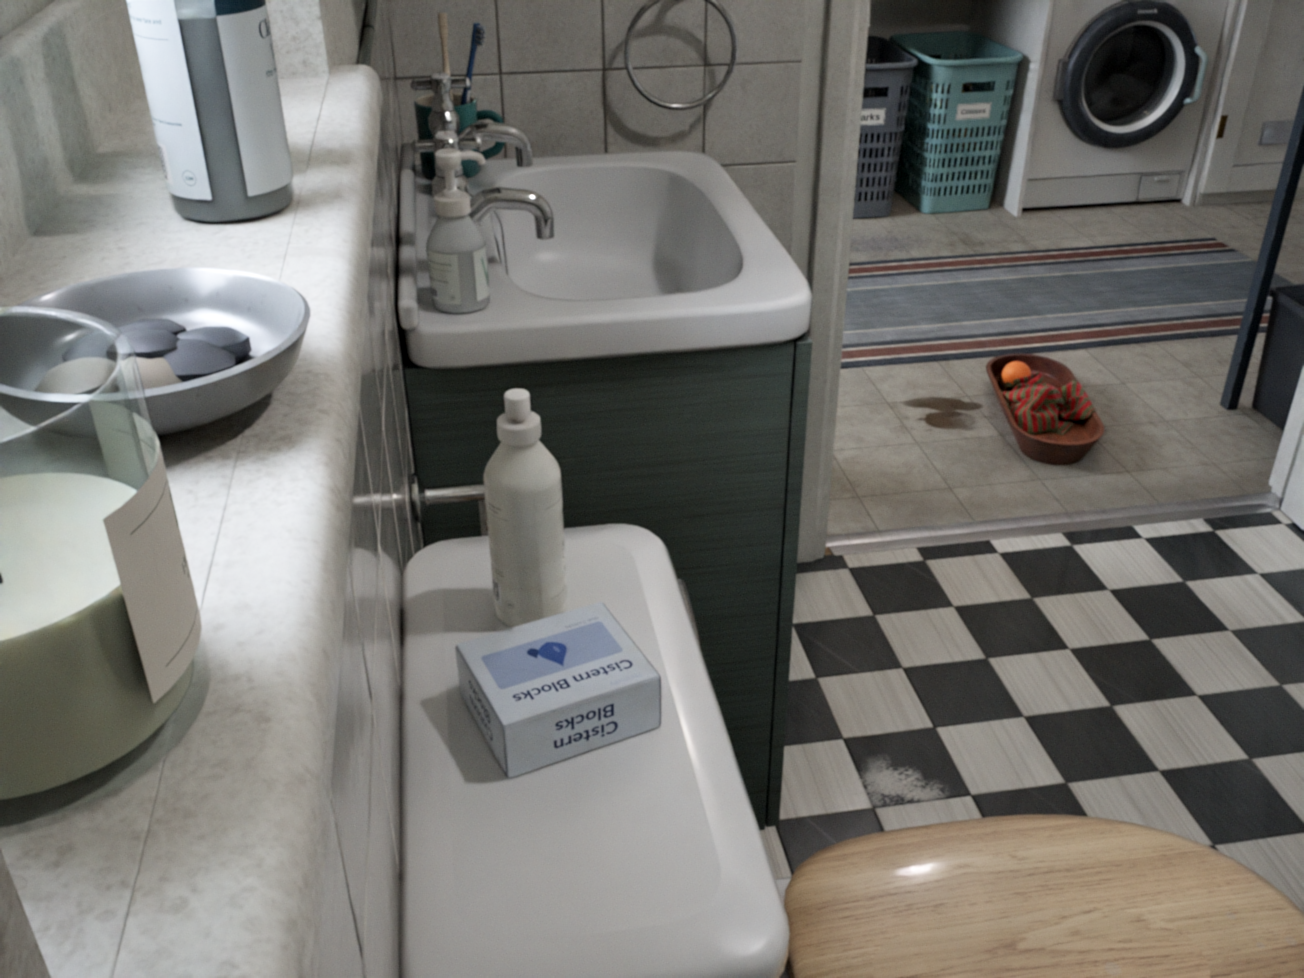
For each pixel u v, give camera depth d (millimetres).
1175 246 3817
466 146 1254
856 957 1035
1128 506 2517
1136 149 4057
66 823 238
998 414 2868
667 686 791
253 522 331
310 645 291
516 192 1287
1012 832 1157
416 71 1782
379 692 656
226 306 417
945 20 4300
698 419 1305
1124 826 1164
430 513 1308
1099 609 2212
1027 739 1923
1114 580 2289
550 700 718
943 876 1110
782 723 1552
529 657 752
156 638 241
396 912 636
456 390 1240
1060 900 1085
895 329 3280
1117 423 2827
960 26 4319
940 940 1049
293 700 272
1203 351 3162
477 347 1208
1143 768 1868
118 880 226
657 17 1800
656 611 861
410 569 912
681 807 700
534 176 1654
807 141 1941
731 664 1486
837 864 1125
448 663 812
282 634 290
